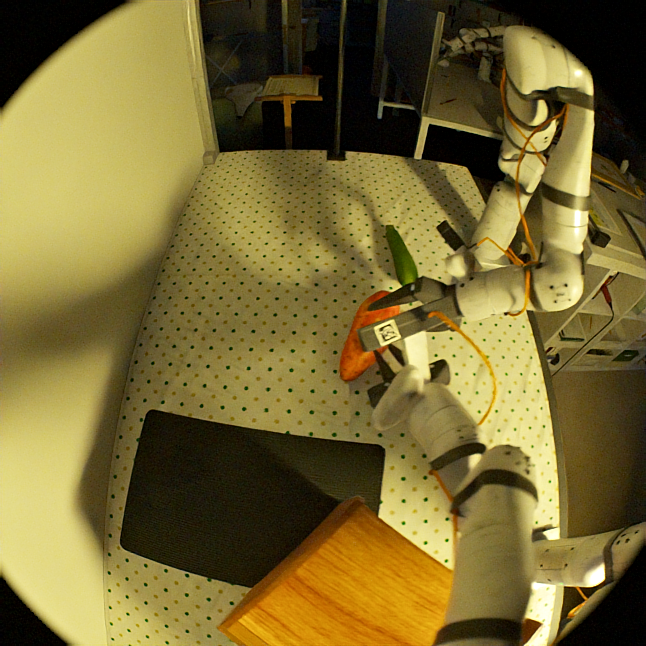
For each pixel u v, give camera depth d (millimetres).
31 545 301
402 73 1706
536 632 244
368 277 804
